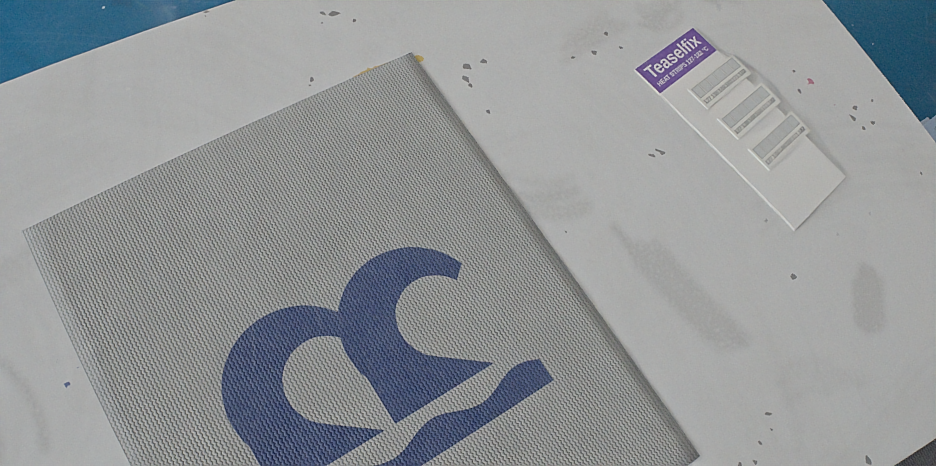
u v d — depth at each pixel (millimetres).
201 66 427
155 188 391
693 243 430
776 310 421
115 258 373
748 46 501
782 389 401
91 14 1575
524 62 464
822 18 525
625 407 383
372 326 380
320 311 379
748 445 385
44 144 392
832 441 393
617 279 413
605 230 424
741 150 460
